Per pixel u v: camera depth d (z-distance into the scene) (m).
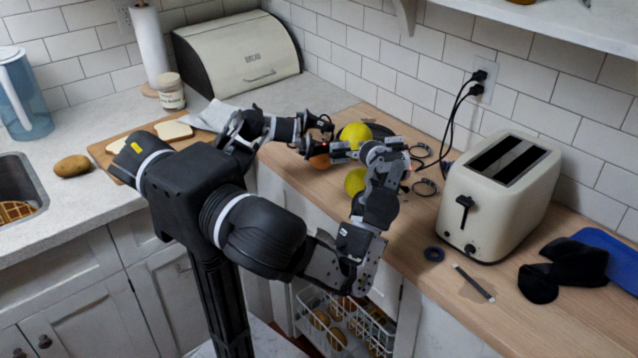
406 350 1.147
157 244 1.316
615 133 0.967
